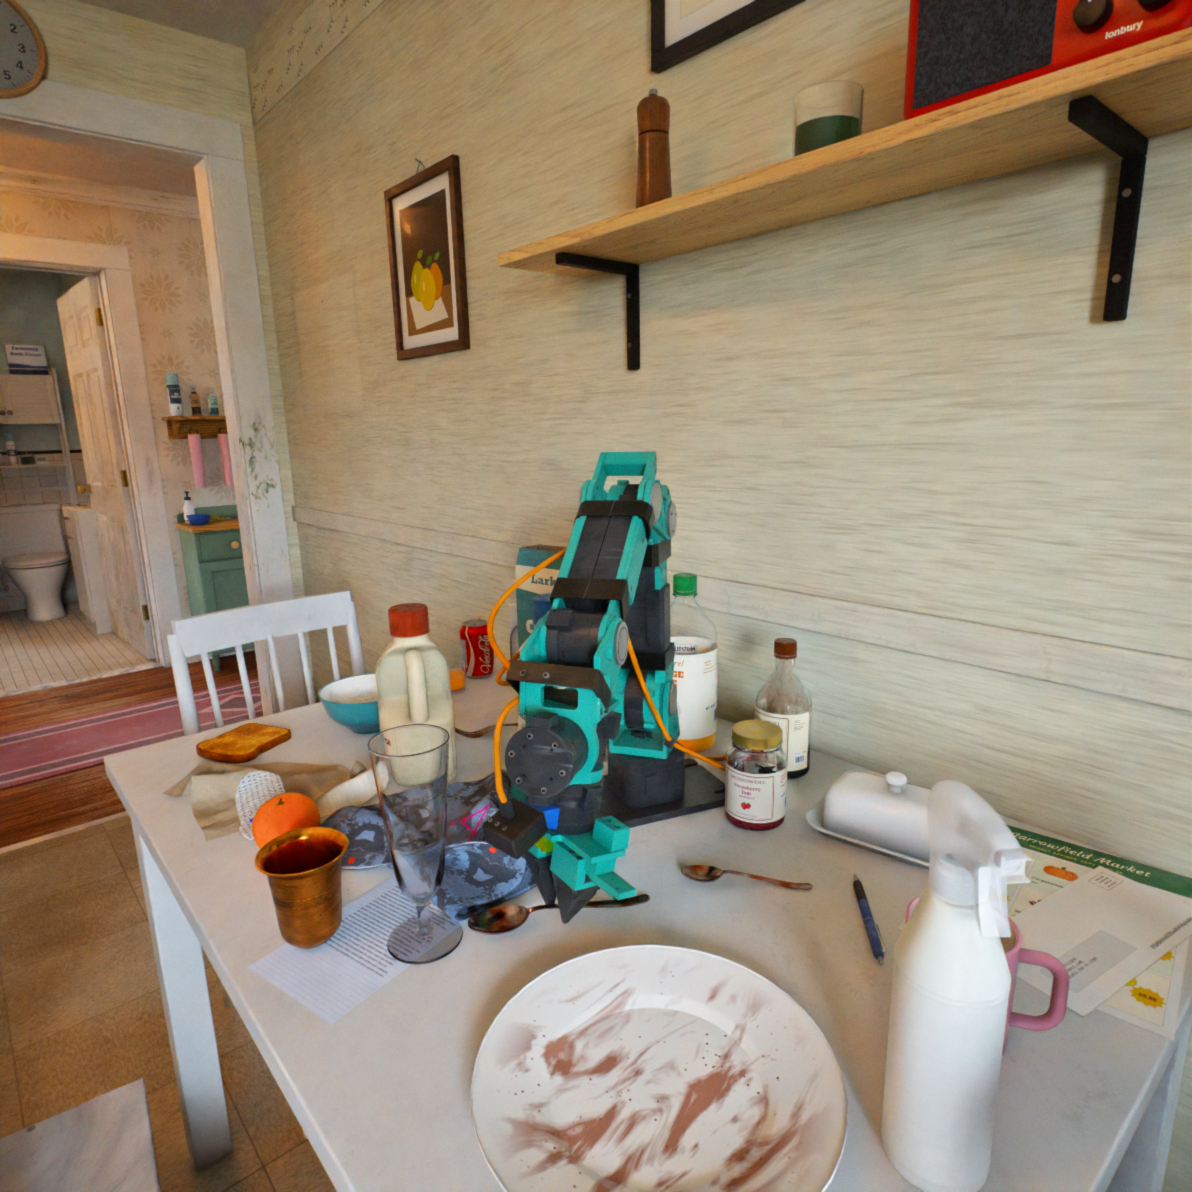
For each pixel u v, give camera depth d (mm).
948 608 977
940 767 1020
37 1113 1422
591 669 661
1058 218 818
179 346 3972
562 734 634
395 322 1905
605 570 752
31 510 5422
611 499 882
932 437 957
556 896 775
